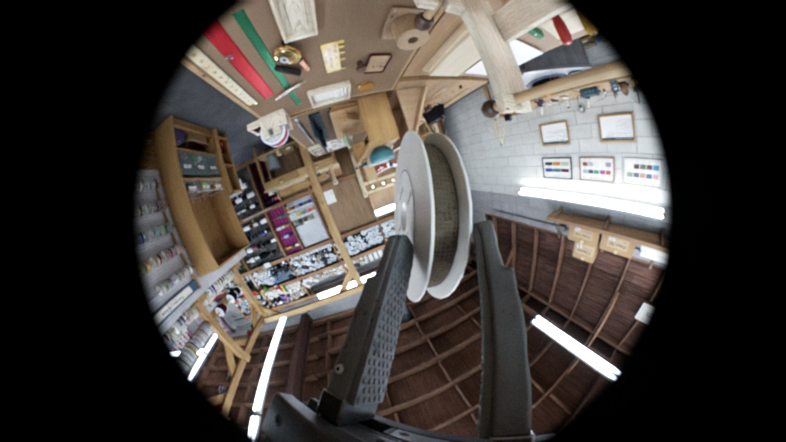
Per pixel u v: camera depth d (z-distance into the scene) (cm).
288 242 332.4
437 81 74.9
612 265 140.7
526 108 19.8
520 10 10.7
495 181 342.3
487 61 16.7
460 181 9.2
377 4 19.3
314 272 351.4
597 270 167.8
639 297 89.4
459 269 9.4
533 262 300.3
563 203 205.2
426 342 324.2
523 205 290.2
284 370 269.5
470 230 8.4
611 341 118.2
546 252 274.1
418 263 10.6
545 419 91.7
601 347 135.1
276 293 328.3
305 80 38.4
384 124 79.3
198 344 62.1
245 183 268.4
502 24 14.6
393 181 365.4
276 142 51.1
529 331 258.5
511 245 372.1
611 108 88.4
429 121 134.1
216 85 19.7
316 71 36.5
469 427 130.7
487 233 7.8
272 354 199.4
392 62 44.5
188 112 66.5
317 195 186.7
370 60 39.5
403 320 383.6
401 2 19.7
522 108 19.6
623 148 93.1
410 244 11.5
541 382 152.2
